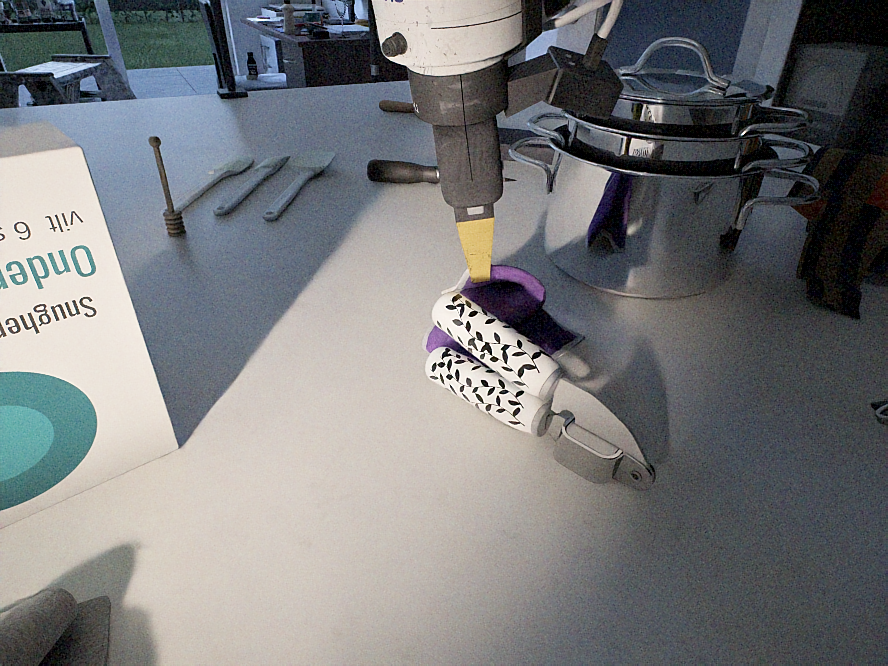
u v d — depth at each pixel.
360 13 3.720
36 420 0.312
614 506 0.346
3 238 0.268
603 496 0.352
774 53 1.056
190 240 0.660
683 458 0.380
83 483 0.346
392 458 0.377
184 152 0.953
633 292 0.550
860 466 0.377
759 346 0.494
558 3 0.352
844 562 0.316
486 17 0.300
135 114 1.174
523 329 0.472
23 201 0.268
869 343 0.500
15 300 0.282
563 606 0.292
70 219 0.283
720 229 0.518
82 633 0.274
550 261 0.627
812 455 0.385
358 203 0.767
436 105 0.345
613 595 0.297
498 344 0.372
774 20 1.042
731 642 0.278
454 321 0.387
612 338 0.501
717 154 0.486
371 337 0.496
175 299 0.546
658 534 0.330
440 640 0.276
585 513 0.341
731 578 0.307
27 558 0.310
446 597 0.295
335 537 0.325
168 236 0.668
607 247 0.538
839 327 0.521
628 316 0.532
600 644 0.276
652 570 0.310
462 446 0.387
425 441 0.390
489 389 0.396
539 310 0.504
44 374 0.305
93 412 0.331
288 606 0.290
